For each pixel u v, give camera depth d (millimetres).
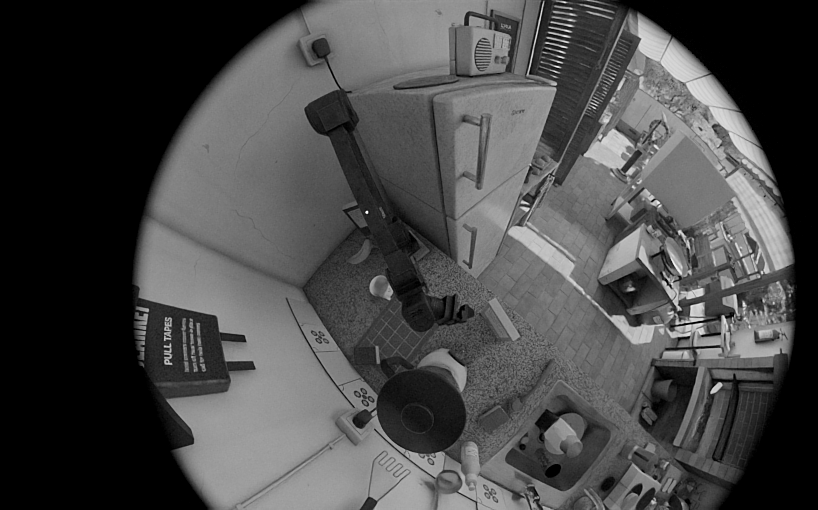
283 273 505
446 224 603
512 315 620
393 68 263
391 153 403
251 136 137
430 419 198
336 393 380
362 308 619
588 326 1509
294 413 216
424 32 179
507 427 509
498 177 512
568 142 812
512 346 590
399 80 246
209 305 143
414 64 285
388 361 280
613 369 1379
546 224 1826
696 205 720
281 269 487
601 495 367
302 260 565
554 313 1543
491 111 247
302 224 471
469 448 446
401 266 330
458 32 120
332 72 154
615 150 2768
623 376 1350
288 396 234
